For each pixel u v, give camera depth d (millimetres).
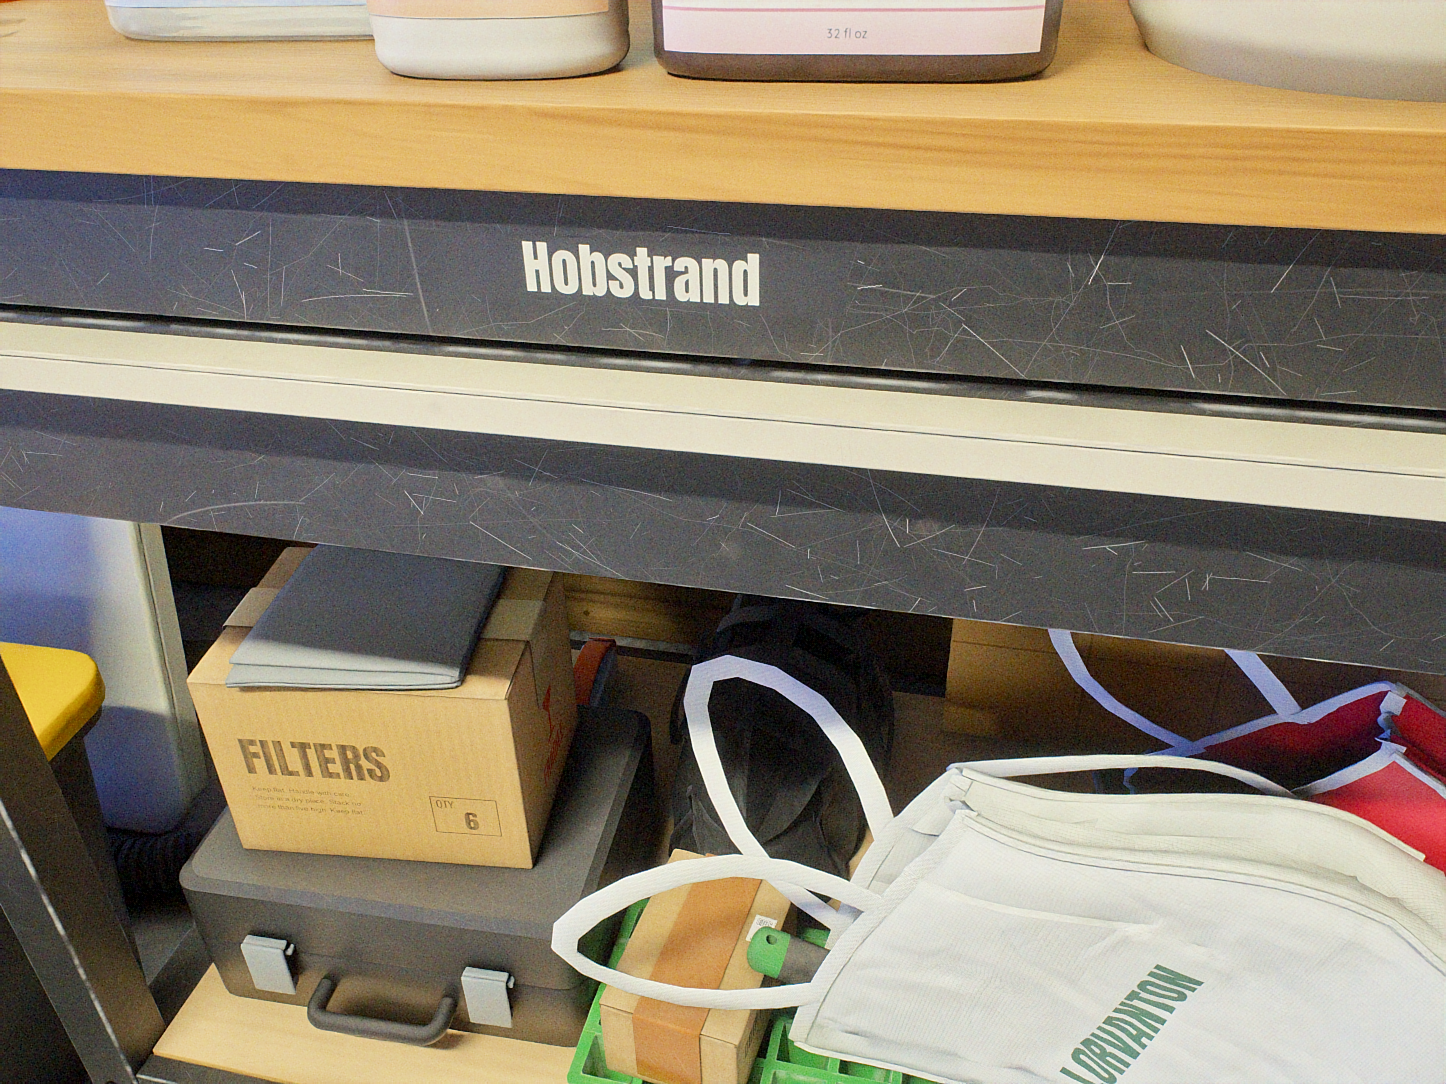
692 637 1597
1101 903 668
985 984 733
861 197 404
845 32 414
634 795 983
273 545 1688
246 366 490
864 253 429
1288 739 790
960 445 430
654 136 409
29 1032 998
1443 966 614
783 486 489
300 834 892
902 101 402
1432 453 403
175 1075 907
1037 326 428
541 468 513
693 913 865
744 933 851
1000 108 390
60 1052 1043
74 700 946
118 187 487
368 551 928
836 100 405
